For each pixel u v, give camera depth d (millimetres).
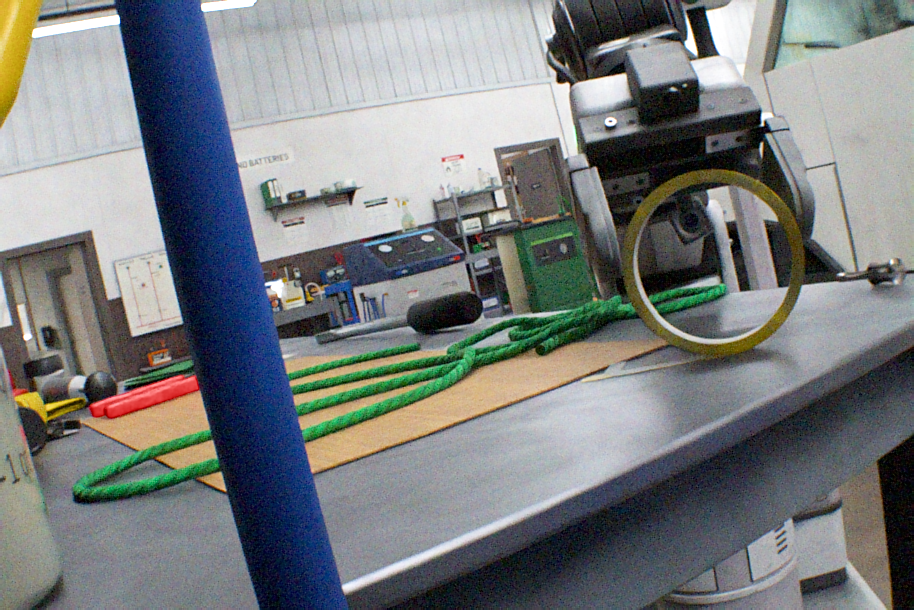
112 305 9420
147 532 349
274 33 10574
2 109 349
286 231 10510
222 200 148
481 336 724
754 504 371
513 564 308
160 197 148
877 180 2535
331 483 368
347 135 10988
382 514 304
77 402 985
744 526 367
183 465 481
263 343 150
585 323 616
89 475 484
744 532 367
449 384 537
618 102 466
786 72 2723
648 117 451
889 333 377
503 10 12308
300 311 5202
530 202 13352
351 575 247
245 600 243
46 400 1171
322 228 10744
